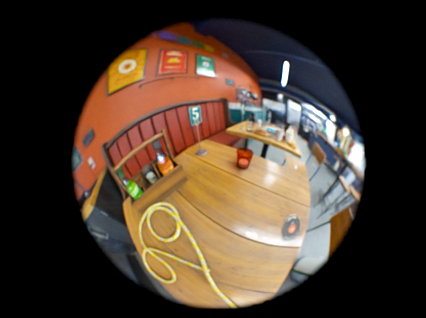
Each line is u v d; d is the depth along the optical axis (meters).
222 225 0.175
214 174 0.319
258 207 0.204
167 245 0.102
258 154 1.702
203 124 1.151
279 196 0.216
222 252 0.109
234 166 0.347
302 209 0.139
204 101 0.973
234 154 0.413
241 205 0.218
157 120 0.615
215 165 0.358
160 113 0.610
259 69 1.380
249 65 1.270
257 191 0.248
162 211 0.194
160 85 0.421
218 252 0.109
